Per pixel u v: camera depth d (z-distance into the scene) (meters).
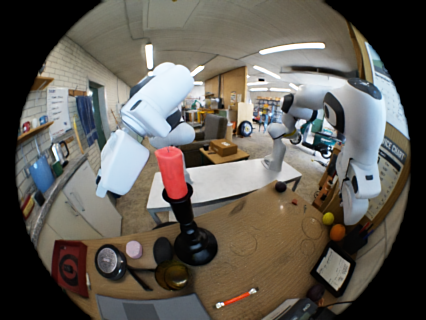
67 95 0.365
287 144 3.342
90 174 0.602
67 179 0.296
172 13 0.432
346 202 0.127
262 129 5.175
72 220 0.248
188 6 0.350
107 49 0.617
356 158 0.086
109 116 1.874
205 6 0.382
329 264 0.121
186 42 1.320
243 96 3.279
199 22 0.730
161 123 0.143
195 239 0.239
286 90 5.215
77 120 0.716
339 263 0.098
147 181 1.685
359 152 0.077
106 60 0.916
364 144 0.062
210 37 1.196
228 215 0.386
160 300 0.108
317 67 1.245
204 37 1.190
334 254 0.140
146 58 1.625
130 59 1.378
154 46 1.209
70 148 0.613
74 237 0.200
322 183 1.304
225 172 0.861
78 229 0.268
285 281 0.148
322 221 0.287
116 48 0.740
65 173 0.293
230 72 3.359
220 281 0.185
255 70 2.989
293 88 4.218
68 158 0.571
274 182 0.542
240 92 3.330
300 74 1.895
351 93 0.053
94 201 0.570
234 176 0.815
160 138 0.517
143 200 1.320
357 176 0.083
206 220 0.368
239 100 3.508
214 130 1.645
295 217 0.341
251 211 0.396
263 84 5.064
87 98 0.758
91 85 0.960
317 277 0.111
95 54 0.521
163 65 0.312
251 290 0.148
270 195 0.463
